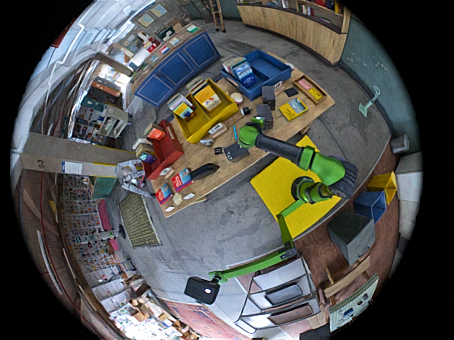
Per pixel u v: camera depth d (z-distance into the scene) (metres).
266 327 0.357
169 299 1.921
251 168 1.494
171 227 1.936
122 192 2.821
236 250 1.449
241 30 1.748
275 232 1.281
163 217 2.030
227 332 1.068
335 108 1.017
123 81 4.788
